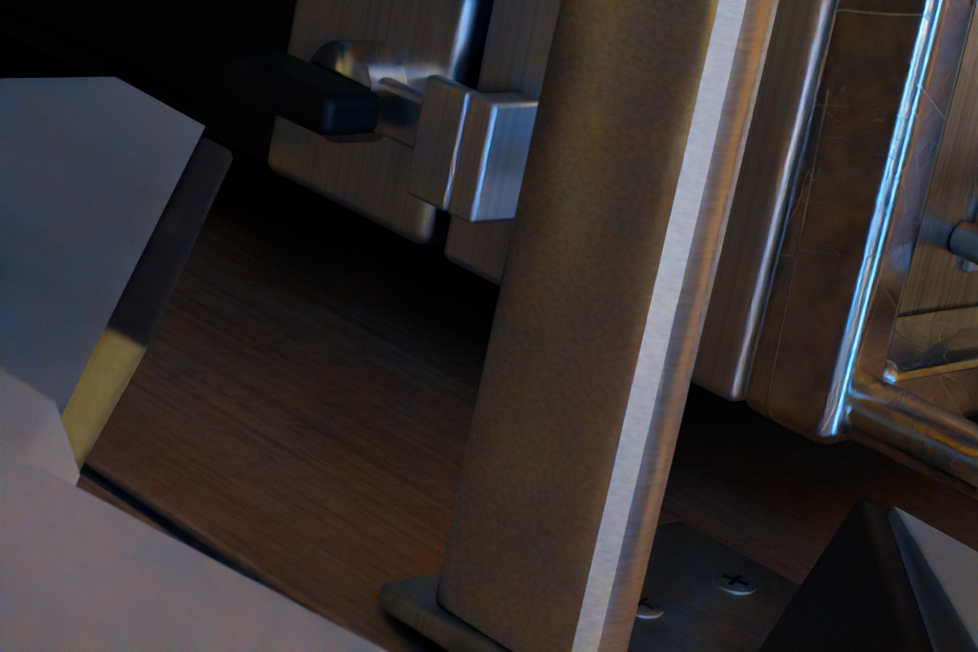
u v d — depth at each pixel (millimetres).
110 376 107
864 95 379
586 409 330
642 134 319
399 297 495
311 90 429
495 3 428
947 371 406
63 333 89
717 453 449
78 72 603
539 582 338
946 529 436
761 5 312
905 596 130
